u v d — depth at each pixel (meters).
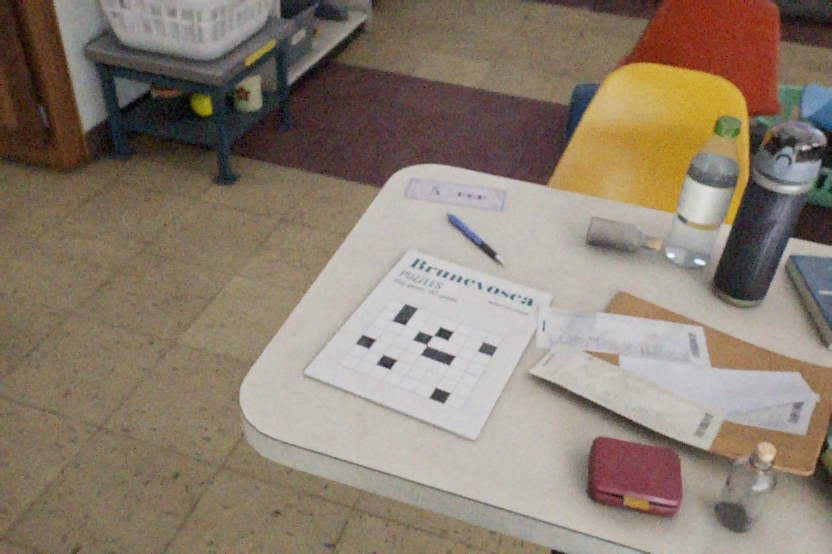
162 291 2.154
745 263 0.993
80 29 2.497
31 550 1.517
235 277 2.220
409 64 3.487
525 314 0.991
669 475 0.773
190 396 1.855
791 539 0.753
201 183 2.606
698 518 0.766
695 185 1.027
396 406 0.855
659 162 1.533
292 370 0.896
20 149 2.620
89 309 2.079
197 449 1.732
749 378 0.909
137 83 2.839
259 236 2.385
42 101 2.468
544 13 4.116
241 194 2.566
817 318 1.008
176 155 2.743
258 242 2.360
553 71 3.513
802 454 0.782
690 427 0.840
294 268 2.268
